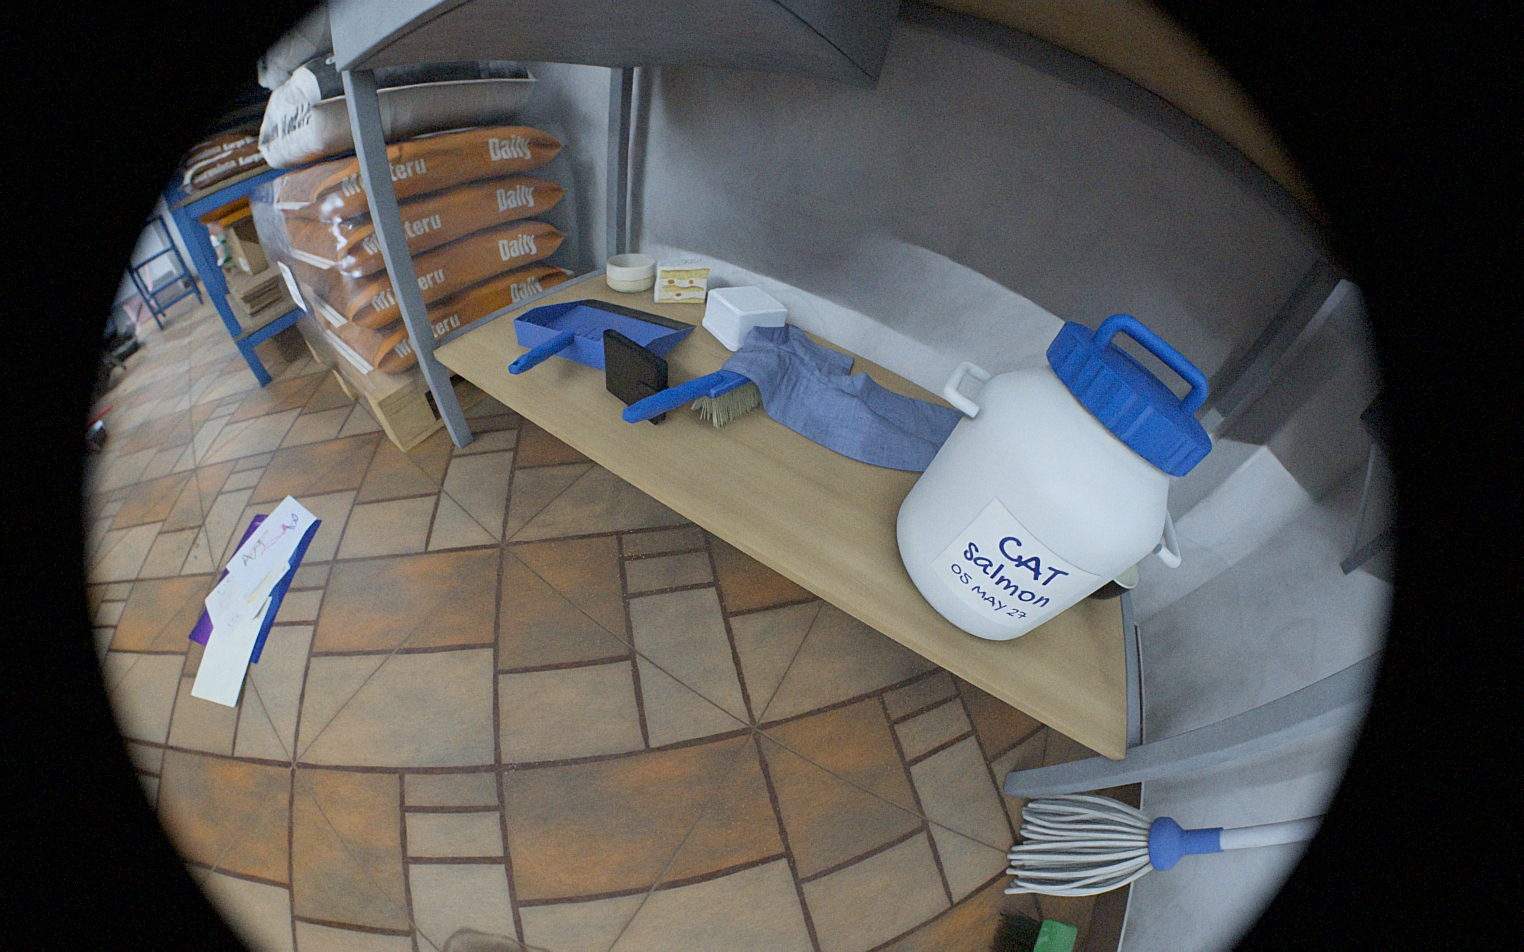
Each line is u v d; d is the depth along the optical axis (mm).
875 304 680
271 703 346
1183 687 447
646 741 475
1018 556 287
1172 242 326
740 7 166
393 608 500
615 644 550
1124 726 330
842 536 443
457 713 438
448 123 443
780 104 496
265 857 217
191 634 330
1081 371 224
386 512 598
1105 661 386
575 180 779
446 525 611
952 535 343
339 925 211
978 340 618
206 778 231
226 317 540
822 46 233
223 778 247
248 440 612
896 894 378
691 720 503
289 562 484
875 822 442
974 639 384
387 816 326
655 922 332
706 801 438
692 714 508
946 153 440
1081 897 354
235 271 715
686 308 735
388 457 673
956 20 257
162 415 572
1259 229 222
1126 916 278
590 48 310
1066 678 366
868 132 473
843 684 567
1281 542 340
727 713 517
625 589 607
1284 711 147
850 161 521
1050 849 353
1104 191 347
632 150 669
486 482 683
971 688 585
